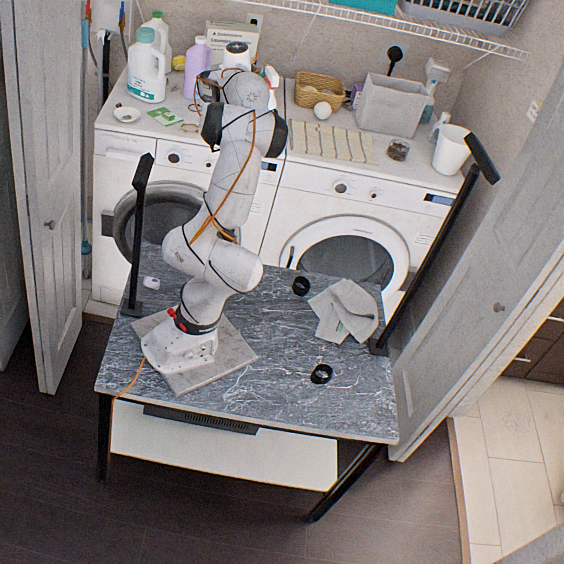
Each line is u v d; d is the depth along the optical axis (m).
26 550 1.726
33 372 2.299
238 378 1.488
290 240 2.071
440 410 1.699
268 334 1.608
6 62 1.259
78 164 1.867
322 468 1.749
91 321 2.522
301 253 2.056
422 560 1.666
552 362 2.051
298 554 1.719
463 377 1.567
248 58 1.610
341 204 1.918
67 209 1.865
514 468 1.914
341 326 1.620
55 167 1.636
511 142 1.728
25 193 1.514
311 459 1.776
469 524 1.753
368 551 1.711
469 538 1.710
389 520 1.796
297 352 1.557
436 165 1.812
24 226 1.598
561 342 1.957
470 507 1.805
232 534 1.785
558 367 2.061
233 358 1.519
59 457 2.007
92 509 1.853
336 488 1.599
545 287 1.268
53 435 2.077
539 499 1.795
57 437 2.071
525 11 1.676
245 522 1.818
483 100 1.992
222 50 2.171
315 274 1.802
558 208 1.207
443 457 1.982
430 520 1.782
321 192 1.901
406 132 1.967
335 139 1.935
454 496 1.847
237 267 1.273
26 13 1.166
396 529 1.767
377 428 1.360
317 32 2.280
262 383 1.476
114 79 2.690
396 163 1.846
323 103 2.011
